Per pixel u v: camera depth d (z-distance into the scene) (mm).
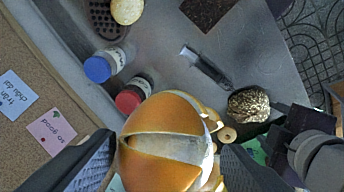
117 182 427
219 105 545
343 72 1159
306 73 1217
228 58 476
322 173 166
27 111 331
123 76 556
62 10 491
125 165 108
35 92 361
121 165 113
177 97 129
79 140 399
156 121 112
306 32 1099
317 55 1148
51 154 334
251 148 592
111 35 467
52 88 399
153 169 98
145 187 99
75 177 65
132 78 525
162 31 474
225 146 122
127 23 443
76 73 491
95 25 434
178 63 506
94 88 522
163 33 476
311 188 173
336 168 151
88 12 415
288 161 237
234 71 489
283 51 443
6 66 329
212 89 525
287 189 72
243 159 99
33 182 56
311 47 1133
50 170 64
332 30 1058
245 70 483
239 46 457
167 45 488
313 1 1010
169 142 117
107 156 106
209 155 131
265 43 442
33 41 417
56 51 465
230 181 106
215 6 407
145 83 517
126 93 456
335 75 1181
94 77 450
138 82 501
